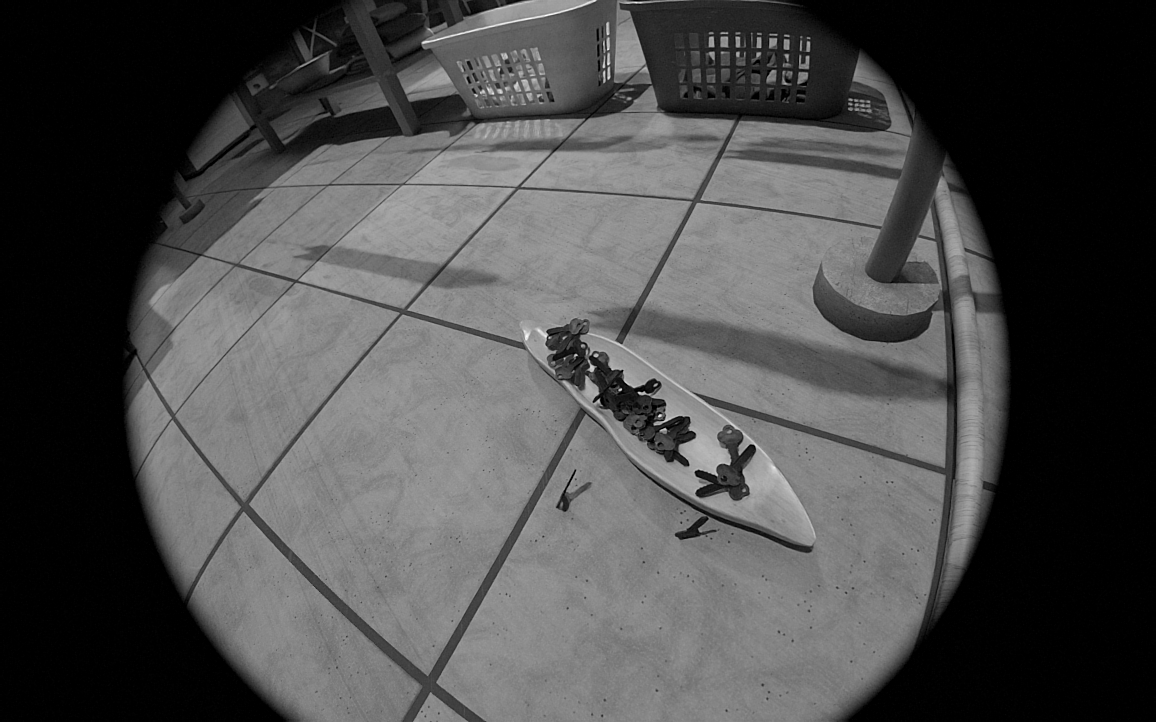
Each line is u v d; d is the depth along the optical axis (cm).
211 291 99.1
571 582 37.7
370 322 69.5
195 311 94.9
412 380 58.6
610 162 83.8
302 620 40.5
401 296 71.9
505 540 41.6
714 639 32.0
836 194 62.2
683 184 72.6
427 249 79.5
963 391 36.1
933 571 29.8
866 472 36.7
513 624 36.5
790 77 80.5
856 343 45.3
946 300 45.6
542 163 91.3
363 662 36.7
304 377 65.2
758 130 79.9
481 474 46.8
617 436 41.5
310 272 87.1
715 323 51.9
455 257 75.5
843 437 39.5
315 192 120.4
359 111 179.5
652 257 62.4
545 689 32.6
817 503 36.4
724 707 28.7
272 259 98.4
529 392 52.2
